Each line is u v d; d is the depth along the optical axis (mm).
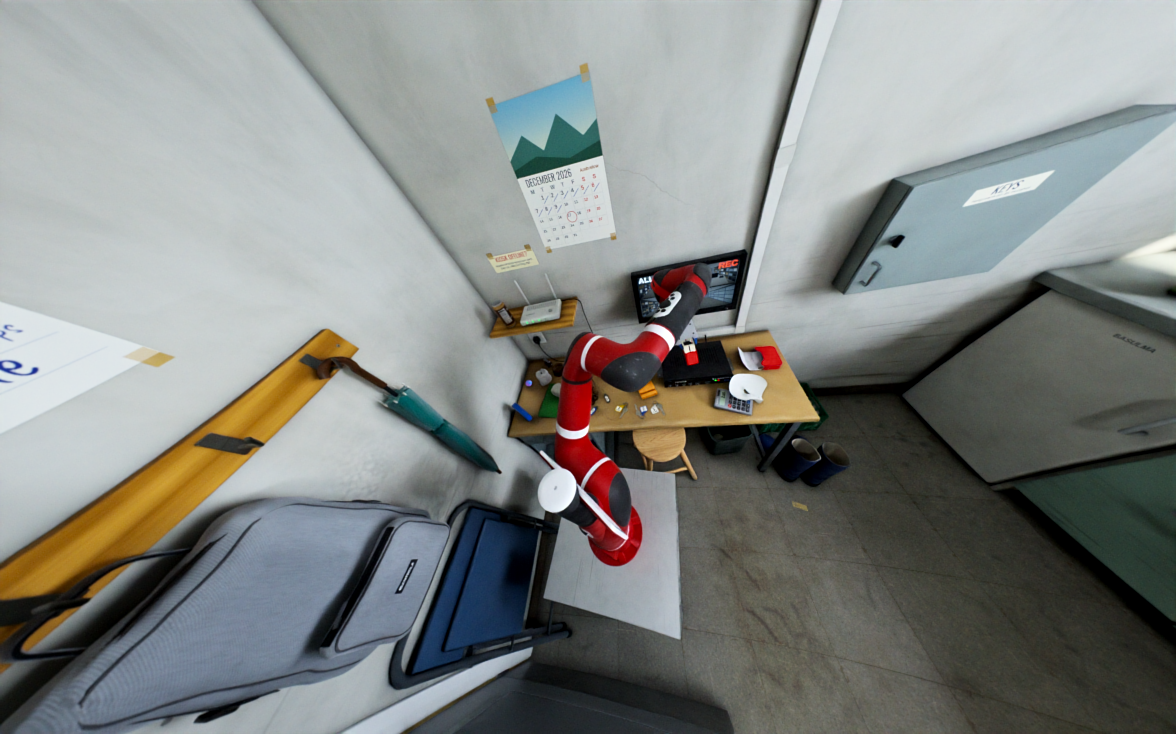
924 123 773
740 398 1104
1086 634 1115
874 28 659
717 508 1527
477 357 1200
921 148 811
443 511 940
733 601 1291
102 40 515
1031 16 668
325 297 689
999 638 1125
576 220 977
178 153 542
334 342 677
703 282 722
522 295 1211
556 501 510
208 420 513
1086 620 1132
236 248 574
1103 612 1139
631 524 942
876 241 924
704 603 1308
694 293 692
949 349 1419
